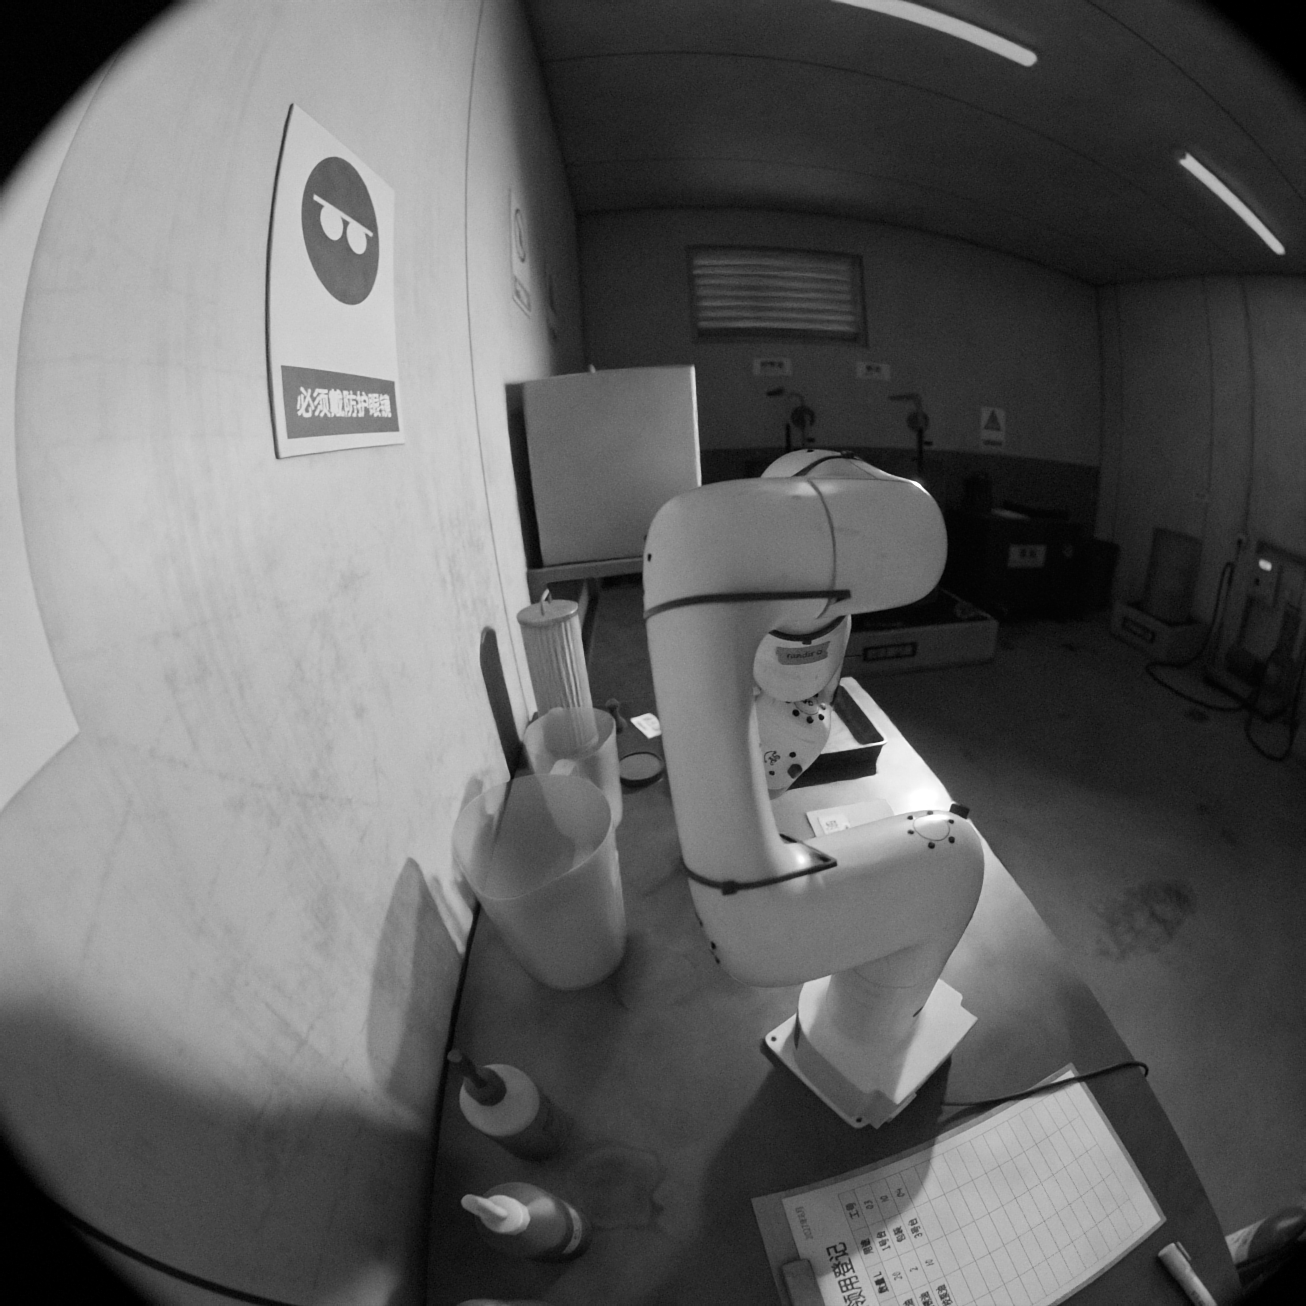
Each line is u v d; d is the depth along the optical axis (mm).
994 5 396
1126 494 3247
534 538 1210
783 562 241
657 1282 189
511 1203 183
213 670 213
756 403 3112
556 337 1673
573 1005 443
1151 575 2746
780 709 455
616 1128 323
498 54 534
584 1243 208
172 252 115
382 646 439
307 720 307
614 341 2850
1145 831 1454
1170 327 2209
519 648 986
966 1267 156
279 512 280
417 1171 250
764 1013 428
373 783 392
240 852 212
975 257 2715
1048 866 1440
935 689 2632
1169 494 2773
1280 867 1017
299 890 260
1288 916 824
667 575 240
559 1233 182
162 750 165
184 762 180
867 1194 244
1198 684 2340
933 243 2672
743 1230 232
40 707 86
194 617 198
